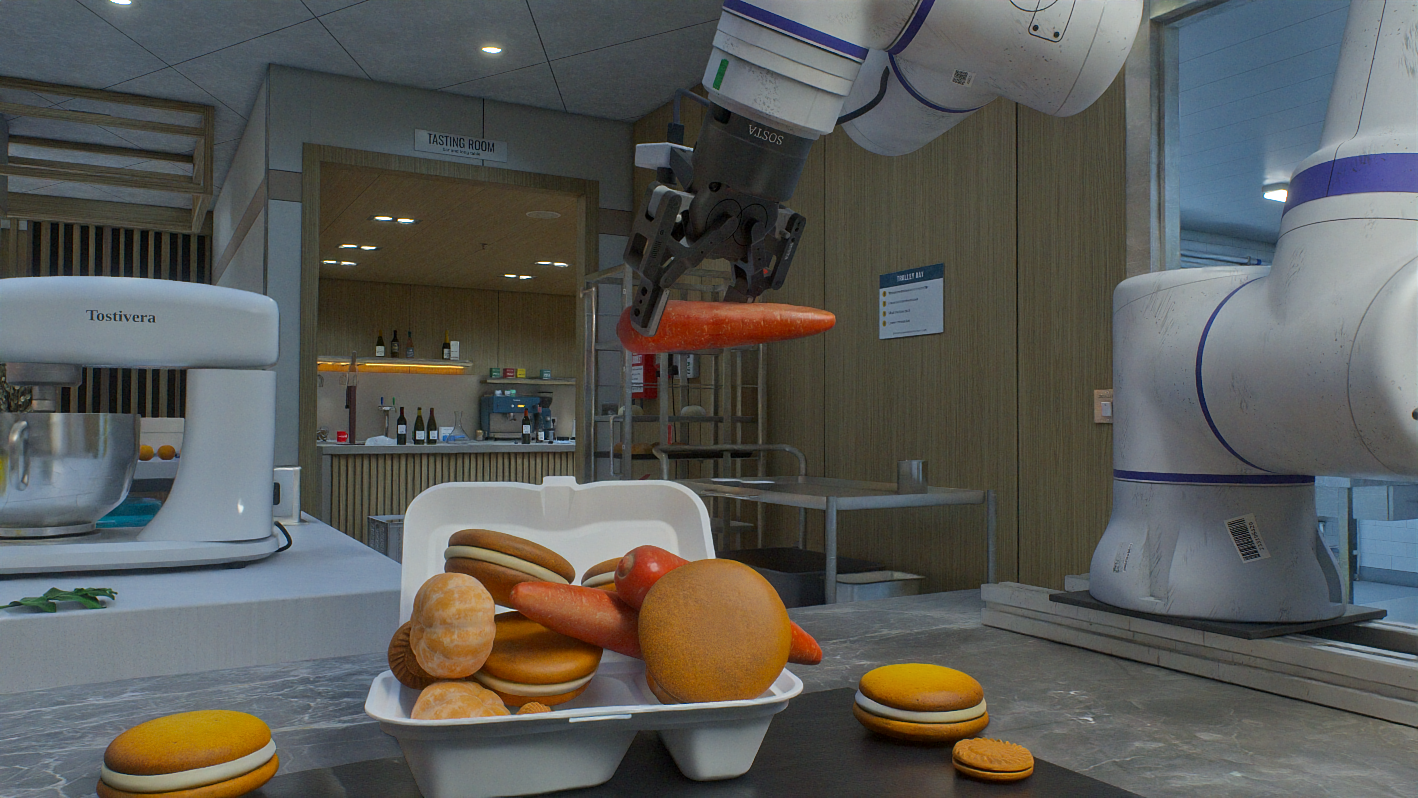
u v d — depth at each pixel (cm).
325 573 123.2
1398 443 63.4
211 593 108.6
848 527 345.1
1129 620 86.5
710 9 362.4
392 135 442.7
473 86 446.7
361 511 770.5
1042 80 65.2
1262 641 76.4
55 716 68.8
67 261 677.1
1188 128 468.0
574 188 483.7
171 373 706.2
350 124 434.0
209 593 108.6
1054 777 57.5
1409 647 78.7
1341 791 55.7
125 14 369.0
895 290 324.7
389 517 762.3
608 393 491.3
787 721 68.0
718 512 421.7
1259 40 360.5
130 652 99.9
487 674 59.0
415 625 57.7
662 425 359.7
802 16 61.7
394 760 59.7
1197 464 82.3
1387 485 413.3
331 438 967.3
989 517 268.4
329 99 430.0
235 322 129.5
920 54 65.5
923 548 312.2
